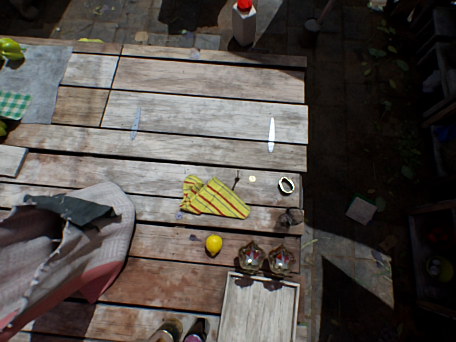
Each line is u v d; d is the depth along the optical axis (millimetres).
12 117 1017
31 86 1072
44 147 987
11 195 930
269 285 824
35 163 967
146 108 1036
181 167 957
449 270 1461
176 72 1089
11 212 587
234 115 1023
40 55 1122
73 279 649
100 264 740
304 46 2061
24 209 621
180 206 893
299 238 898
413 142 1801
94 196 771
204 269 847
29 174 954
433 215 1607
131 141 992
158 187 934
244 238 877
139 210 909
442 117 1657
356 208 1621
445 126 1719
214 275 841
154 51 1124
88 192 761
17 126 1016
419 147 1788
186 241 875
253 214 902
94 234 704
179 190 930
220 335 781
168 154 974
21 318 499
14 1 2095
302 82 1068
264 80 1073
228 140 990
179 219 899
